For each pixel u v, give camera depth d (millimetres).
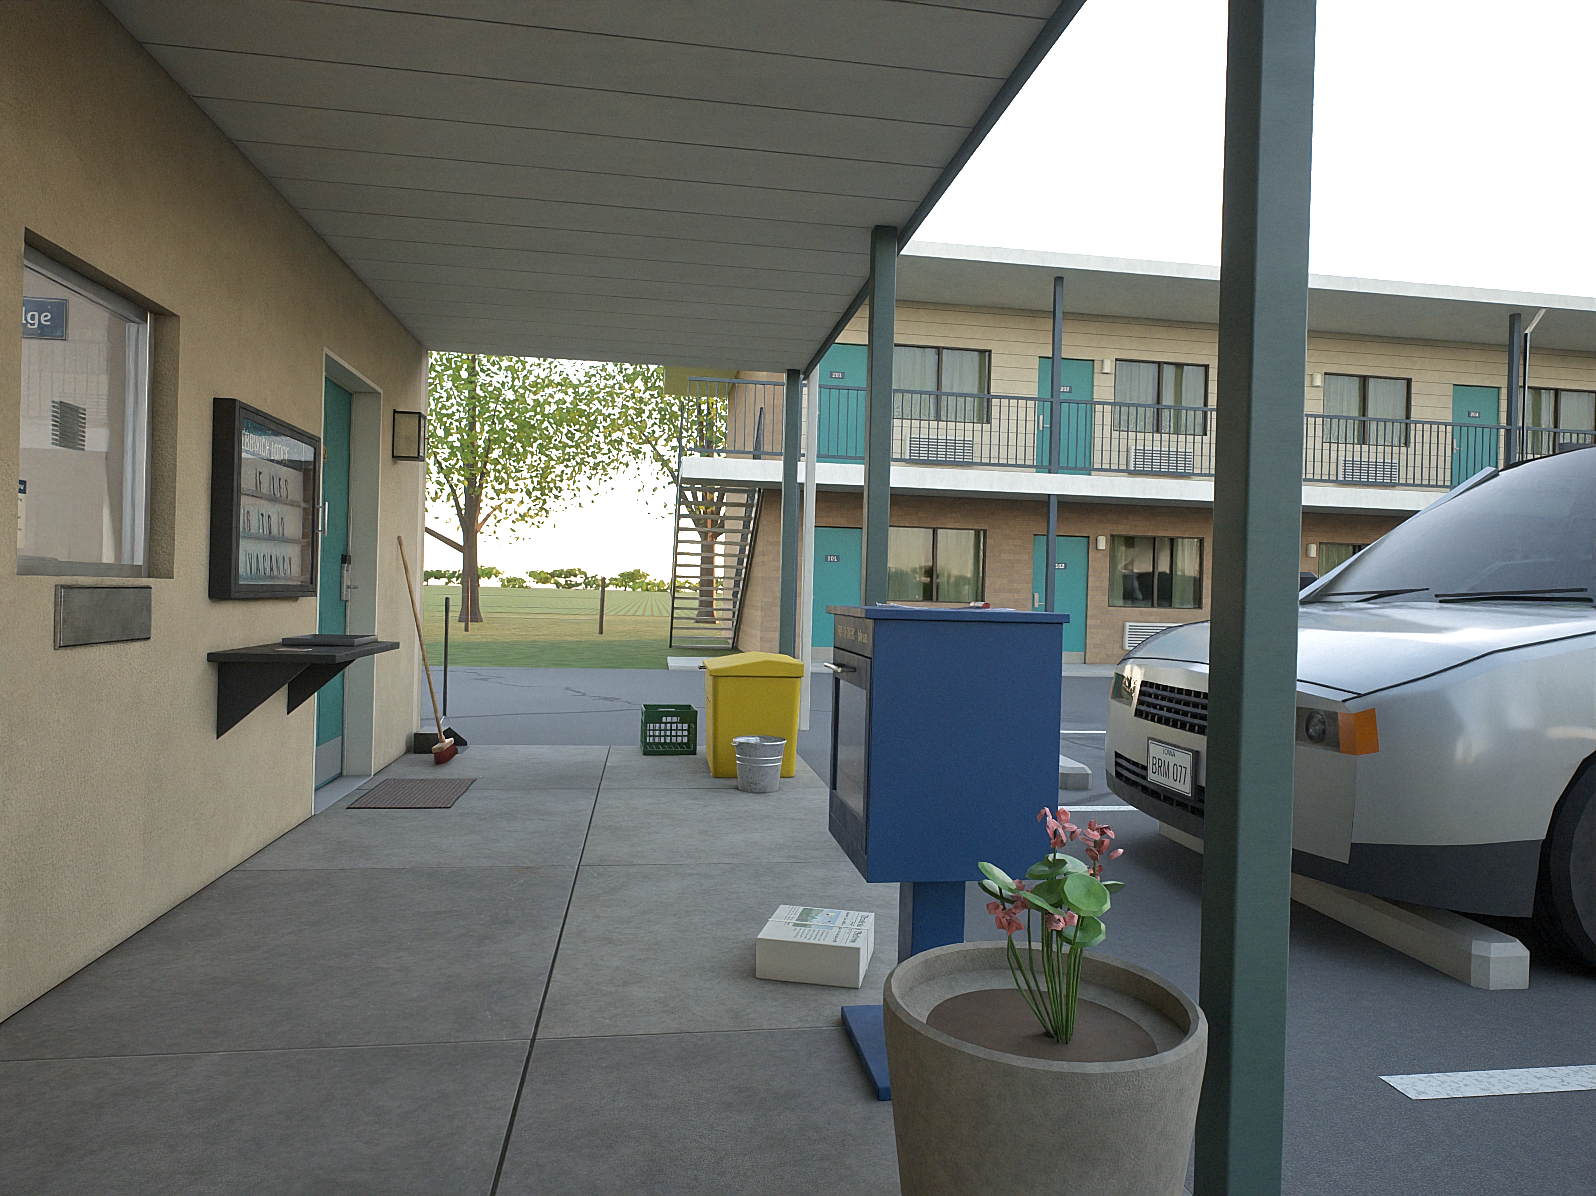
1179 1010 1466
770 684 5488
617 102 3007
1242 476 1437
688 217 3918
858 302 4857
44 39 2326
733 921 3090
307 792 4272
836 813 2309
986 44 2638
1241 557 1434
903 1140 1404
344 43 2719
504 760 5829
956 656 2009
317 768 4829
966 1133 1289
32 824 2360
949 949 1645
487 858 3727
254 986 2498
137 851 2852
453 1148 1805
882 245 3944
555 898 3270
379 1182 1696
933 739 2003
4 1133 1814
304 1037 2227
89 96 2515
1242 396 1442
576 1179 1720
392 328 5442
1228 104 1498
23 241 2269
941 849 2008
